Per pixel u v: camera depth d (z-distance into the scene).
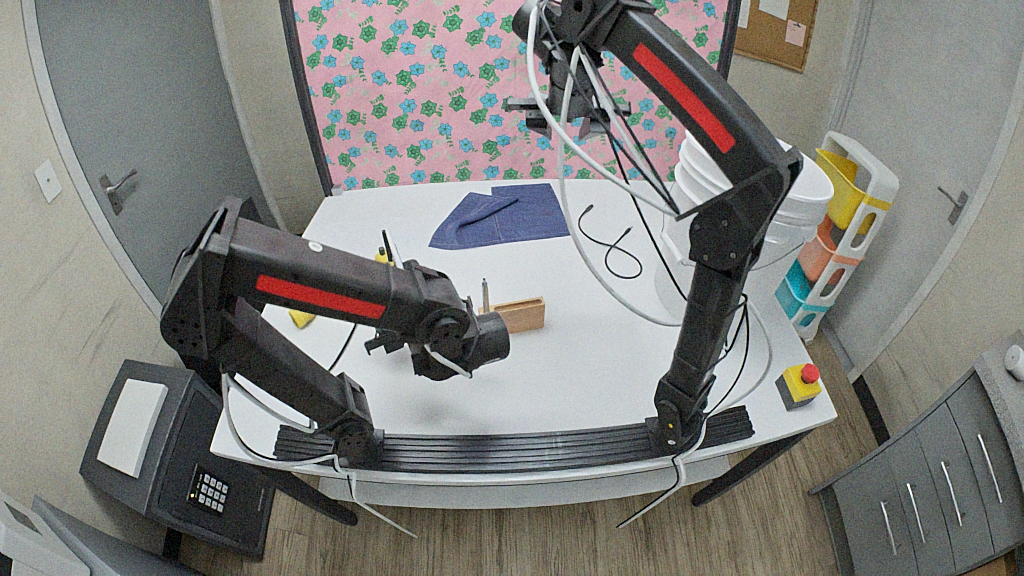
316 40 0.774
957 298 0.686
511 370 0.657
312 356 0.668
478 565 0.938
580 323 0.733
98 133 0.587
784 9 1.110
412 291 0.350
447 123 0.997
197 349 0.237
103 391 0.640
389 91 0.912
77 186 0.532
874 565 0.537
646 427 0.548
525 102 0.456
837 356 1.421
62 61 0.338
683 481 0.475
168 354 0.994
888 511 0.571
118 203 0.733
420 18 0.776
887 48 0.853
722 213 0.275
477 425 0.581
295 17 0.713
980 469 0.283
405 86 0.907
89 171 0.581
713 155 0.272
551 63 0.365
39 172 0.369
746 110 0.251
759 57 1.308
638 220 0.988
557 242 0.915
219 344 0.286
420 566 0.925
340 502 1.056
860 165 1.251
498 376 0.648
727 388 0.611
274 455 0.498
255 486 0.939
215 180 1.285
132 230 0.817
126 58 0.612
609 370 0.654
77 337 0.557
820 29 1.139
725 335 0.380
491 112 0.982
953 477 0.368
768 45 1.261
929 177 0.821
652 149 1.073
